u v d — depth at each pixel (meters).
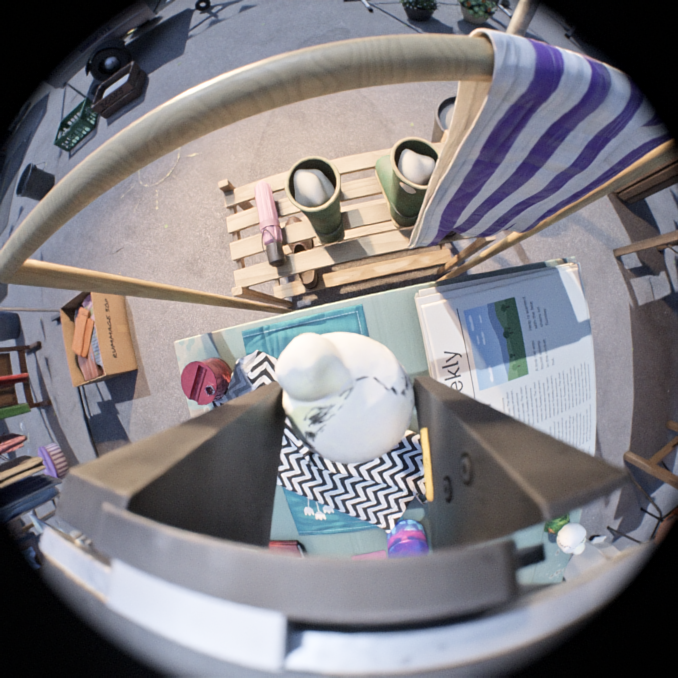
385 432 0.104
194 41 1.202
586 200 0.224
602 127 0.081
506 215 0.242
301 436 0.107
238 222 0.690
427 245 0.333
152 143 0.079
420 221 0.315
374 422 0.103
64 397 1.353
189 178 1.202
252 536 0.069
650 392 0.959
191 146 1.200
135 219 1.243
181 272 1.212
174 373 1.229
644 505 0.940
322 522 0.388
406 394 0.109
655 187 0.653
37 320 1.384
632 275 0.969
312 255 0.672
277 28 1.135
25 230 0.084
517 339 0.329
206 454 0.054
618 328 0.992
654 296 0.945
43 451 1.245
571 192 0.189
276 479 0.099
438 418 0.080
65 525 1.474
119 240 1.258
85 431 1.334
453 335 0.339
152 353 1.241
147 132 0.075
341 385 0.102
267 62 0.067
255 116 1.160
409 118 1.083
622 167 0.120
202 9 1.172
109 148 0.075
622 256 0.975
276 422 0.106
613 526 0.979
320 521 0.388
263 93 0.074
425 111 1.073
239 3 1.161
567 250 1.022
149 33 1.263
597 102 0.064
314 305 1.150
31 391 1.426
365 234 0.984
